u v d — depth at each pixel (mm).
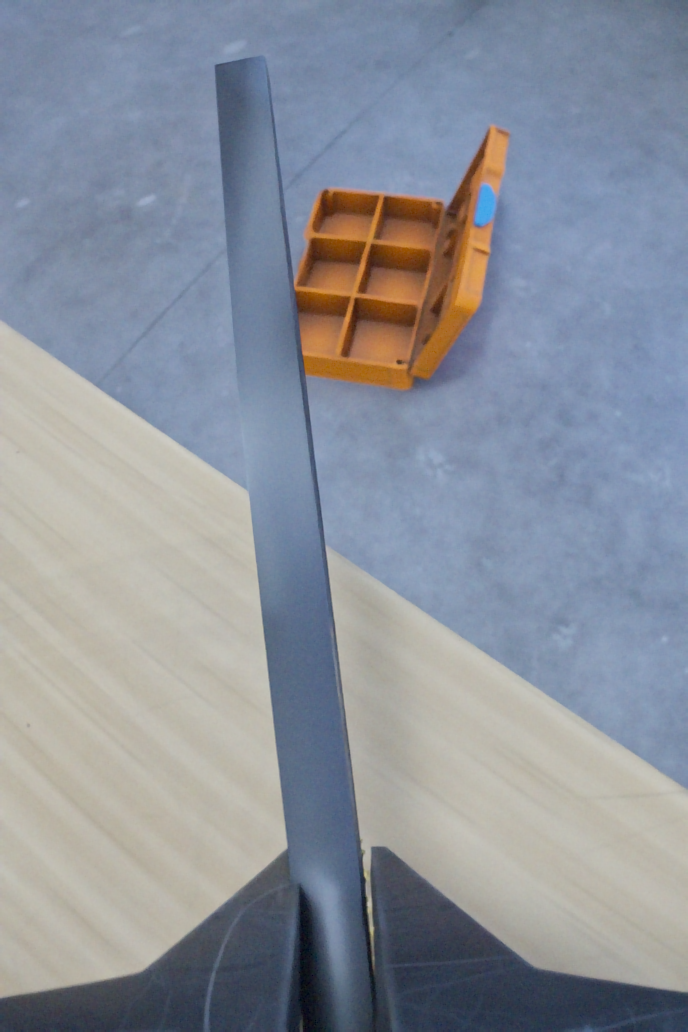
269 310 133
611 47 1535
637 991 77
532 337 1275
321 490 1216
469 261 1048
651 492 1150
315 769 116
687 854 172
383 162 1463
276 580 123
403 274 1347
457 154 1451
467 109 1497
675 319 1259
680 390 1208
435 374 1270
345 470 1224
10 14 1856
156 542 219
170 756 196
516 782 184
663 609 1082
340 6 1680
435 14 1632
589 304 1288
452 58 1564
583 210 1366
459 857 179
